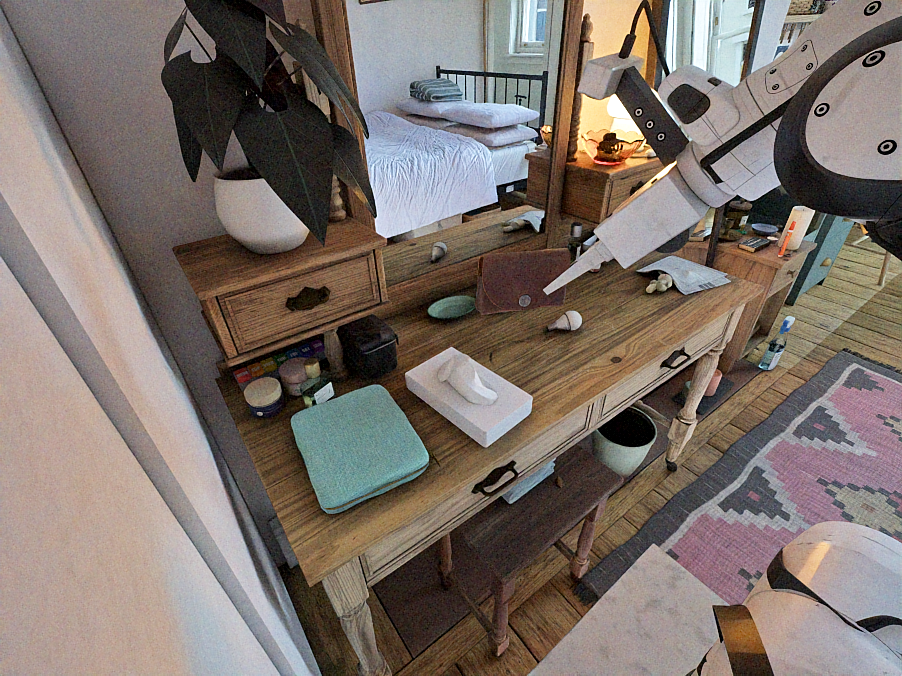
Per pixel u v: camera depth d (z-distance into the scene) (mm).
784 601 338
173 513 318
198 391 919
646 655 629
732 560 1281
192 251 720
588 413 894
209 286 615
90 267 345
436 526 740
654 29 394
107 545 175
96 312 288
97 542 167
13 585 108
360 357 835
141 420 278
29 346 186
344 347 887
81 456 189
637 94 391
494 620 995
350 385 865
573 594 1225
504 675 1077
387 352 849
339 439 708
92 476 192
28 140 322
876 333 2181
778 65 326
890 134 211
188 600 255
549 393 827
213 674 239
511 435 745
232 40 479
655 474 1542
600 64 369
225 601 364
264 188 625
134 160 687
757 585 383
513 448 723
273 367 878
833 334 2185
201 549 348
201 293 607
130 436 275
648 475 1539
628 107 400
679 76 353
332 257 699
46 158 370
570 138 1086
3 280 190
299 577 1288
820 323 2268
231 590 389
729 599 1195
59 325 228
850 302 2424
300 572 1300
